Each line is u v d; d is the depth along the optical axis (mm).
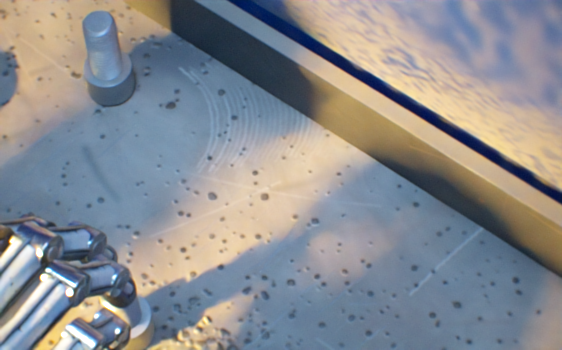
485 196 773
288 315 773
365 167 825
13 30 887
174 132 841
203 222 807
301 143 835
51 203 816
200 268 790
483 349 759
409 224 803
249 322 771
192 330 769
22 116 850
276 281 785
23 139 841
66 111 851
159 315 775
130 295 665
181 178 823
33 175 827
